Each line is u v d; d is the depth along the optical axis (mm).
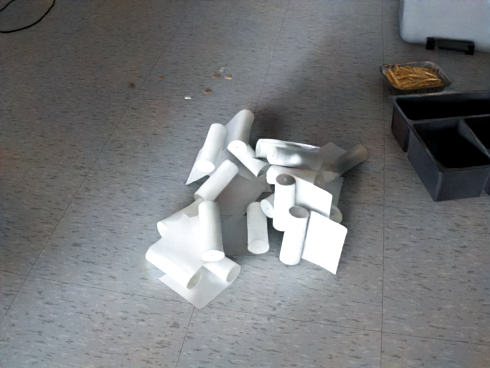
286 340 913
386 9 1881
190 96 1454
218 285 998
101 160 1262
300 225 984
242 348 902
